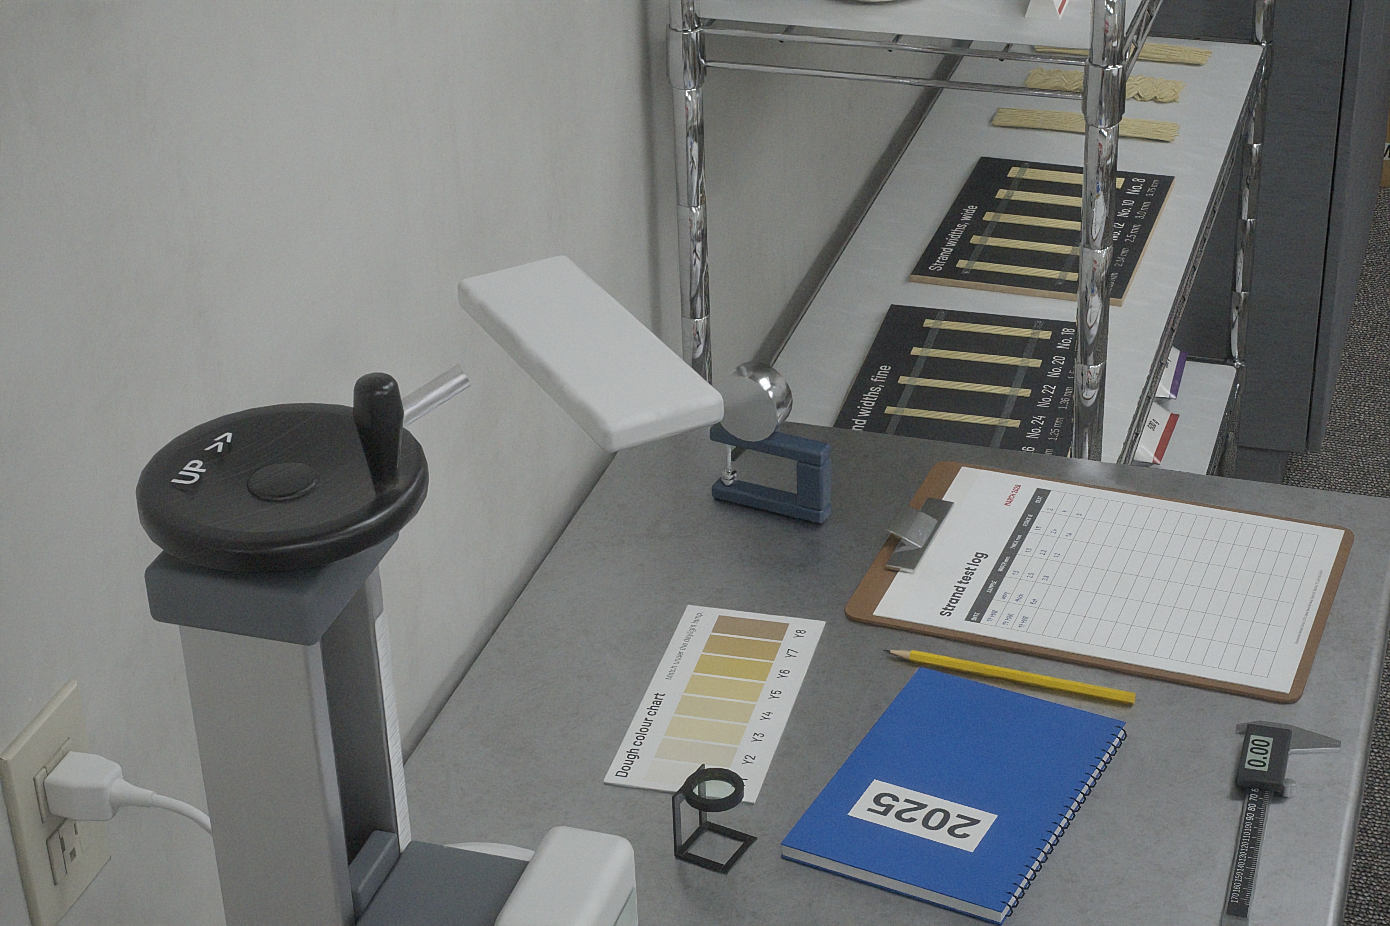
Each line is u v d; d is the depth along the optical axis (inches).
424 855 43.21
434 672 69.35
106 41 49.00
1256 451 134.20
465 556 70.45
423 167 64.27
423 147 64.11
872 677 68.75
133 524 52.41
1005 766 64.48
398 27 61.75
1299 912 60.00
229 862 41.62
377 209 61.94
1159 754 65.42
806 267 102.04
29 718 49.47
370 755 42.60
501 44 68.19
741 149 91.13
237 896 41.95
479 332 69.32
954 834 62.20
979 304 97.91
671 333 85.96
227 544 37.29
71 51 47.85
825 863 61.79
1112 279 98.69
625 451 79.64
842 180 105.86
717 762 65.58
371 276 62.10
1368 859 110.46
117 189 50.10
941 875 60.90
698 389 52.82
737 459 78.99
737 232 91.99
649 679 69.01
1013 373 92.42
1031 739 65.42
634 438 52.04
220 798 40.96
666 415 52.18
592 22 74.71
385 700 42.04
